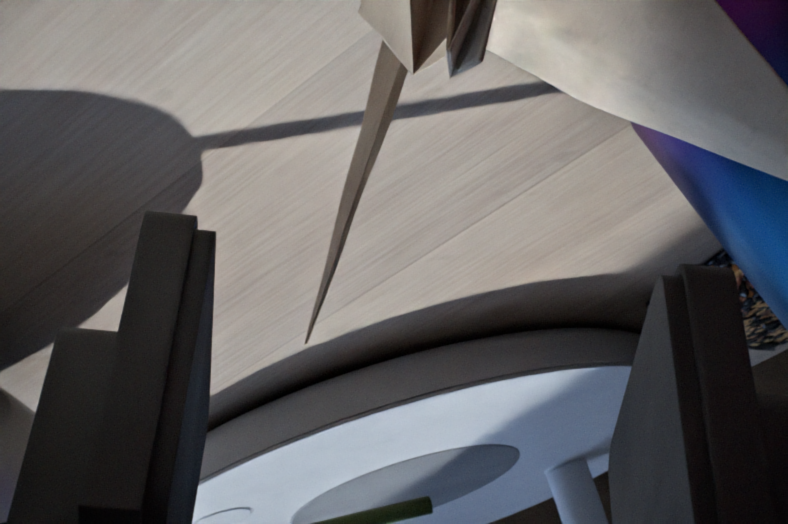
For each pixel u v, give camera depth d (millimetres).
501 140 345
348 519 364
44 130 287
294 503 499
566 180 375
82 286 352
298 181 335
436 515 574
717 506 146
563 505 553
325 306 404
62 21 258
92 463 141
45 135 289
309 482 482
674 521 153
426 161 344
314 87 300
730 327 162
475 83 317
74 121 287
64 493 149
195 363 157
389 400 439
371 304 412
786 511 156
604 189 386
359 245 375
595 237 414
